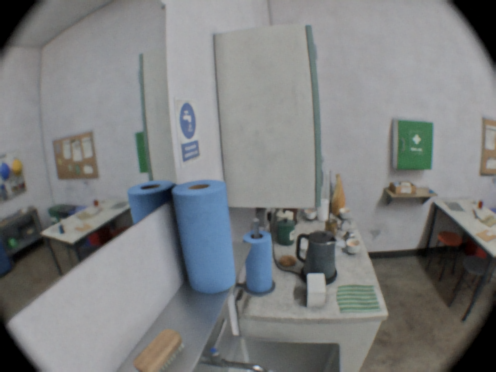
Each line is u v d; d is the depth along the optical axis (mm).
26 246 161
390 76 2027
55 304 189
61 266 203
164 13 382
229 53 667
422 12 1660
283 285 1067
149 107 378
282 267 1212
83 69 227
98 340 240
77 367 188
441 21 1611
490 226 1362
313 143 688
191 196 403
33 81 160
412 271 2172
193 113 560
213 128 694
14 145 150
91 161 260
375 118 2196
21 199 160
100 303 262
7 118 137
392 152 2240
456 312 1374
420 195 2034
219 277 451
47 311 175
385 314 764
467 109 1833
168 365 281
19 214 157
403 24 1794
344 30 2007
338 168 2431
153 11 346
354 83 2153
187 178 540
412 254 2453
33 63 154
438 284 1830
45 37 158
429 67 1858
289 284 1069
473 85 1717
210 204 413
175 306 420
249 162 747
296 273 1144
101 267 276
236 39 650
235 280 504
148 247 389
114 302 289
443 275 1930
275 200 761
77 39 205
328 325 830
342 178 2448
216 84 710
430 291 1780
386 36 1902
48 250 189
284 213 1568
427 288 1837
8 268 134
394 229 2443
